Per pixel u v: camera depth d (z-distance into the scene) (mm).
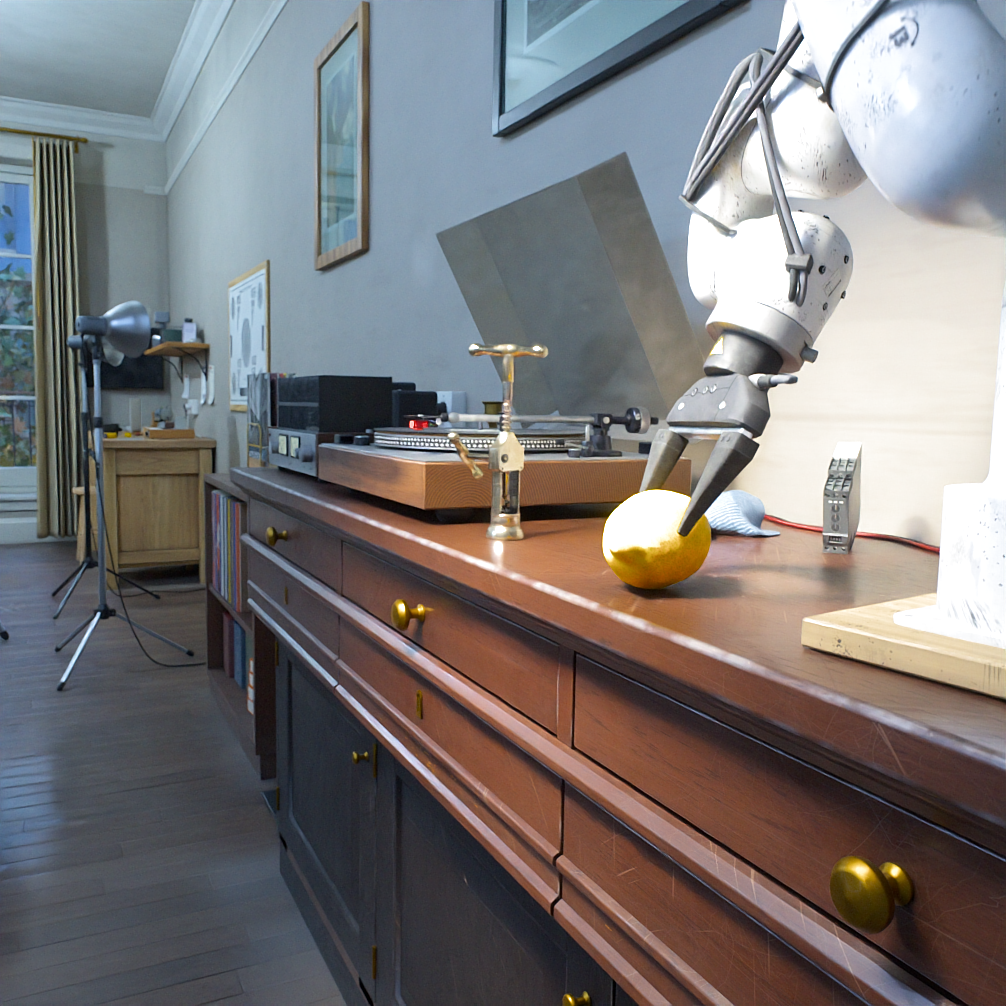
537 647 768
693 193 700
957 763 380
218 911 1799
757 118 644
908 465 992
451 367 2086
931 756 391
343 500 1261
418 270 2249
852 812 470
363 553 1183
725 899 560
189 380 5764
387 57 2400
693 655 533
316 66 2912
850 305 1056
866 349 1037
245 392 4132
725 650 515
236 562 2648
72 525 6198
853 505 886
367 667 1178
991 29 408
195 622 4124
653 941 624
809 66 620
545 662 757
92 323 3271
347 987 1514
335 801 1537
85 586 4868
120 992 1549
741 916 547
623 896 661
